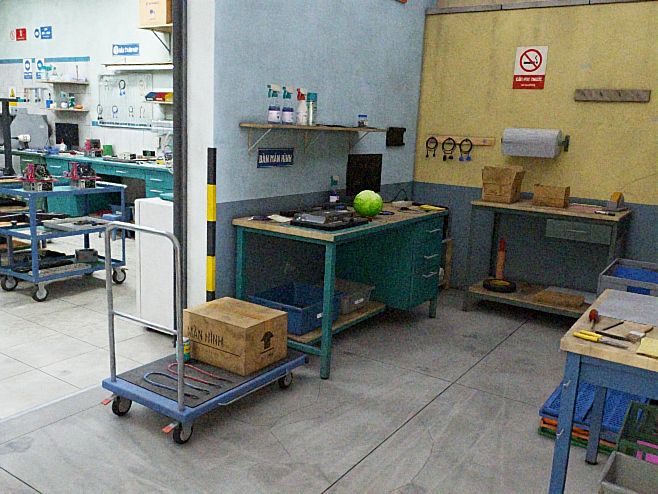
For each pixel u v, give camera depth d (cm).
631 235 443.4
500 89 481.7
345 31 411.9
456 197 514.7
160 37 685.2
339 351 367.6
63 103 777.3
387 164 490.2
